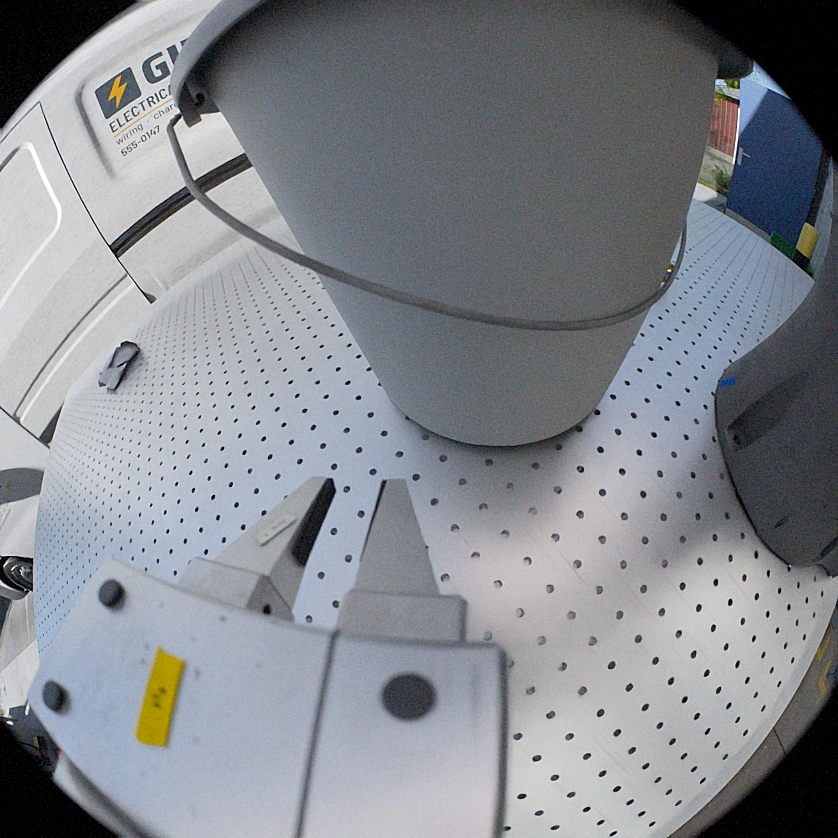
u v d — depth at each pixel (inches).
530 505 8.32
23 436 24.10
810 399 3.50
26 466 26.26
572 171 2.42
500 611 6.98
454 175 2.76
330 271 3.48
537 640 6.67
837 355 2.29
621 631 5.79
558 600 6.76
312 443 11.04
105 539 10.74
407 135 2.40
